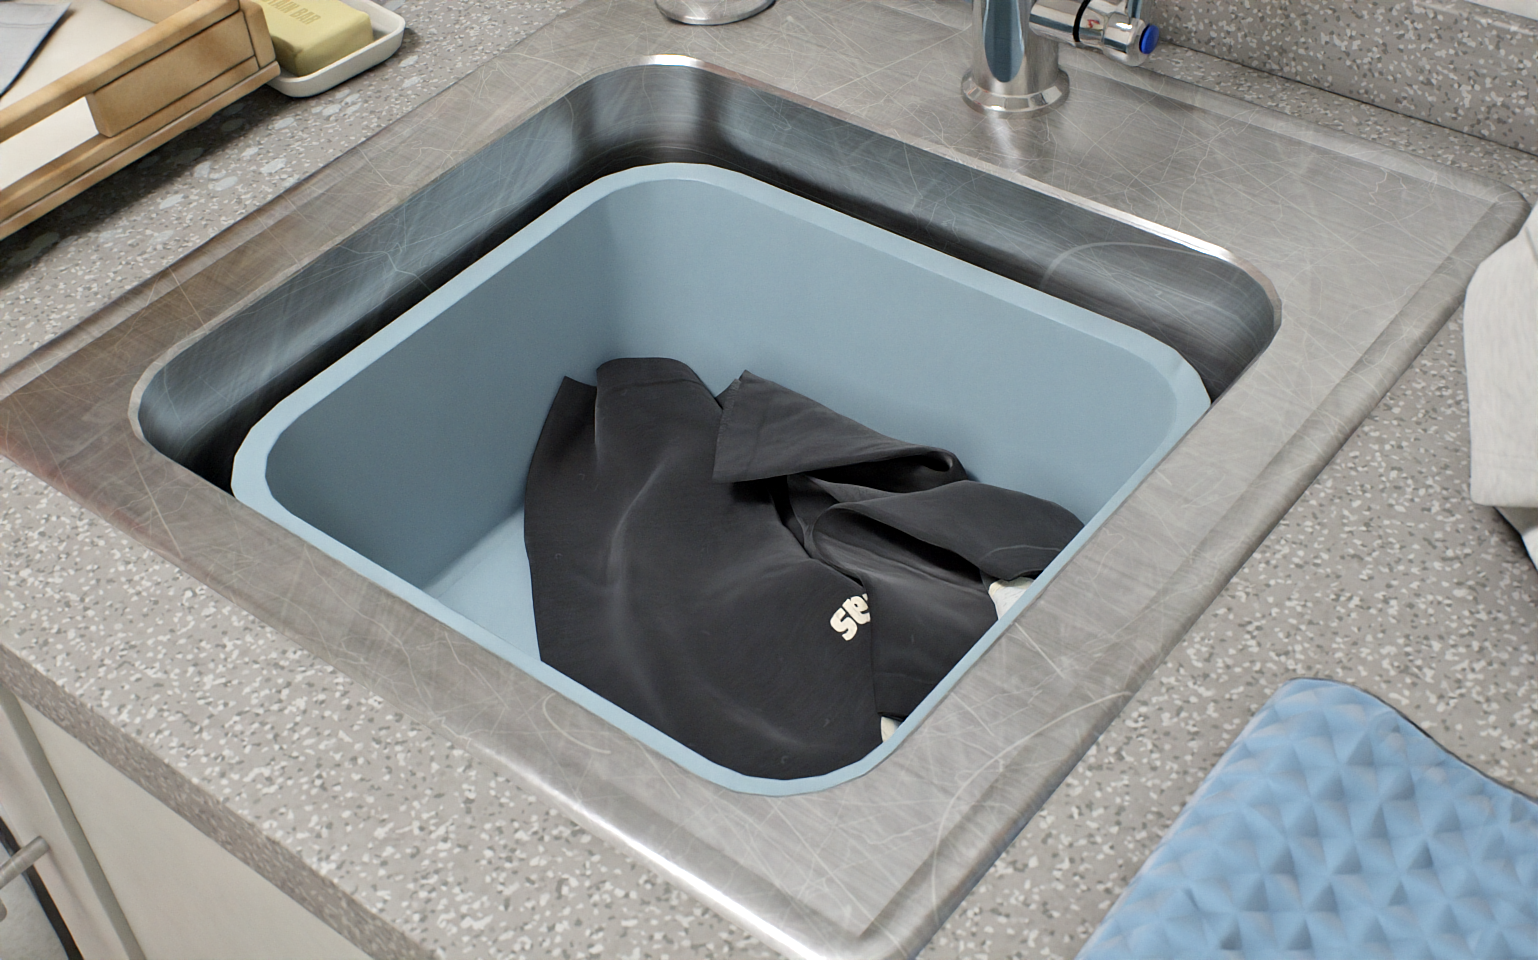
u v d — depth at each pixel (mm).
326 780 683
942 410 990
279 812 674
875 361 1004
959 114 962
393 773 683
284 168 973
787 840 648
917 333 976
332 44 1026
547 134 1007
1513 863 614
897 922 619
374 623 734
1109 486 939
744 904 628
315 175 959
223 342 887
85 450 820
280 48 1023
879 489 1004
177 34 938
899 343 987
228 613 747
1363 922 600
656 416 1041
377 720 702
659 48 1028
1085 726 672
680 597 948
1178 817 631
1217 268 872
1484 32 886
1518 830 623
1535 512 706
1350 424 776
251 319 895
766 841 648
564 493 1035
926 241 978
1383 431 776
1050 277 938
